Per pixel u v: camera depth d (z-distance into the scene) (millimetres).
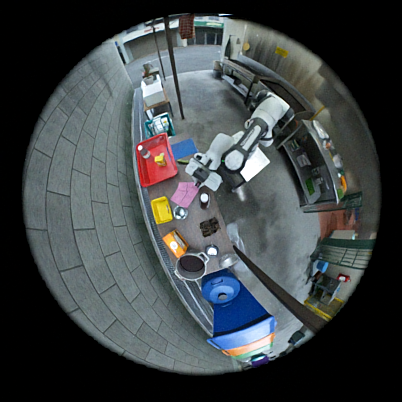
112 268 555
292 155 1391
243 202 1508
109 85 779
